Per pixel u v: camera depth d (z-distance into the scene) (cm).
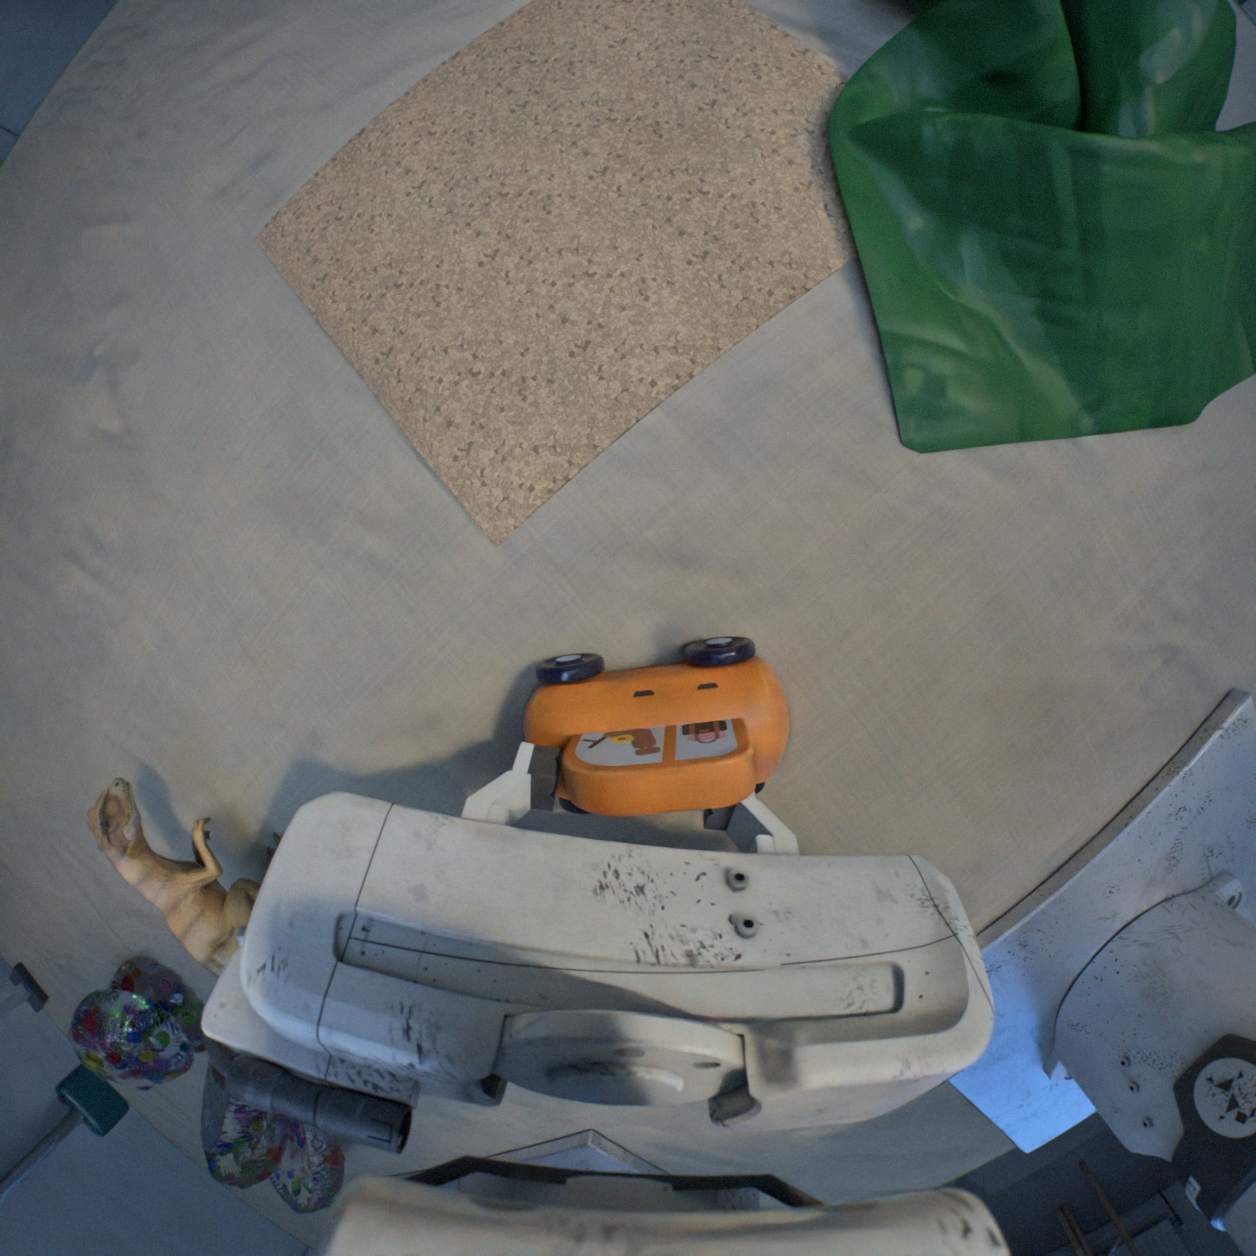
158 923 30.1
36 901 32.9
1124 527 20.6
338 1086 8.6
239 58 19.9
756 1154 28.4
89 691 27.2
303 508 23.8
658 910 12.8
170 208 21.8
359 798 14.4
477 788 25.0
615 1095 10.1
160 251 22.3
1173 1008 16.8
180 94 20.4
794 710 23.3
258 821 26.9
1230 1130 10.8
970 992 10.1
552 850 14.1
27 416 24.8
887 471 21.5
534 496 22.5
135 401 23.8
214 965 19.0
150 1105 37.4
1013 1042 23.8
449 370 22.0
